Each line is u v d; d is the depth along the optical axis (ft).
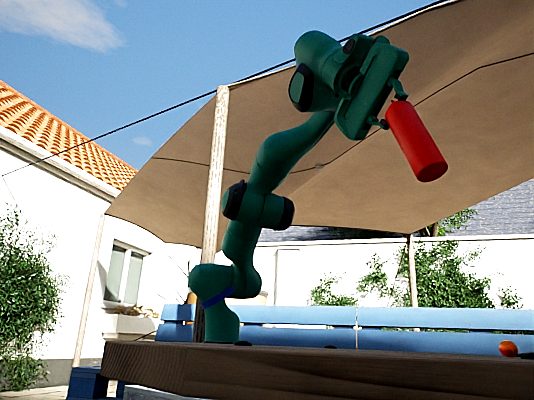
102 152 31.140
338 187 13.254
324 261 24.450
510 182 11.491
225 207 3.872
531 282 20.946
